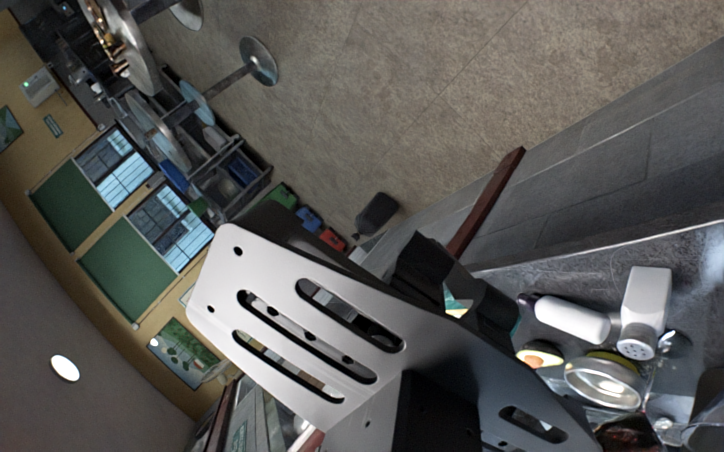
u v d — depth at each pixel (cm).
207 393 342.1
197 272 373.8
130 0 215.3
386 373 8.3
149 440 222.5
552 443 8.4
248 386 307.2
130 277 341.2
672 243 24.6
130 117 330.7
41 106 336.0
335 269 7.5
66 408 166.4
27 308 211.6
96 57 334.3
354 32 157.2
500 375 7.7
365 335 8.2
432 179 210.3
